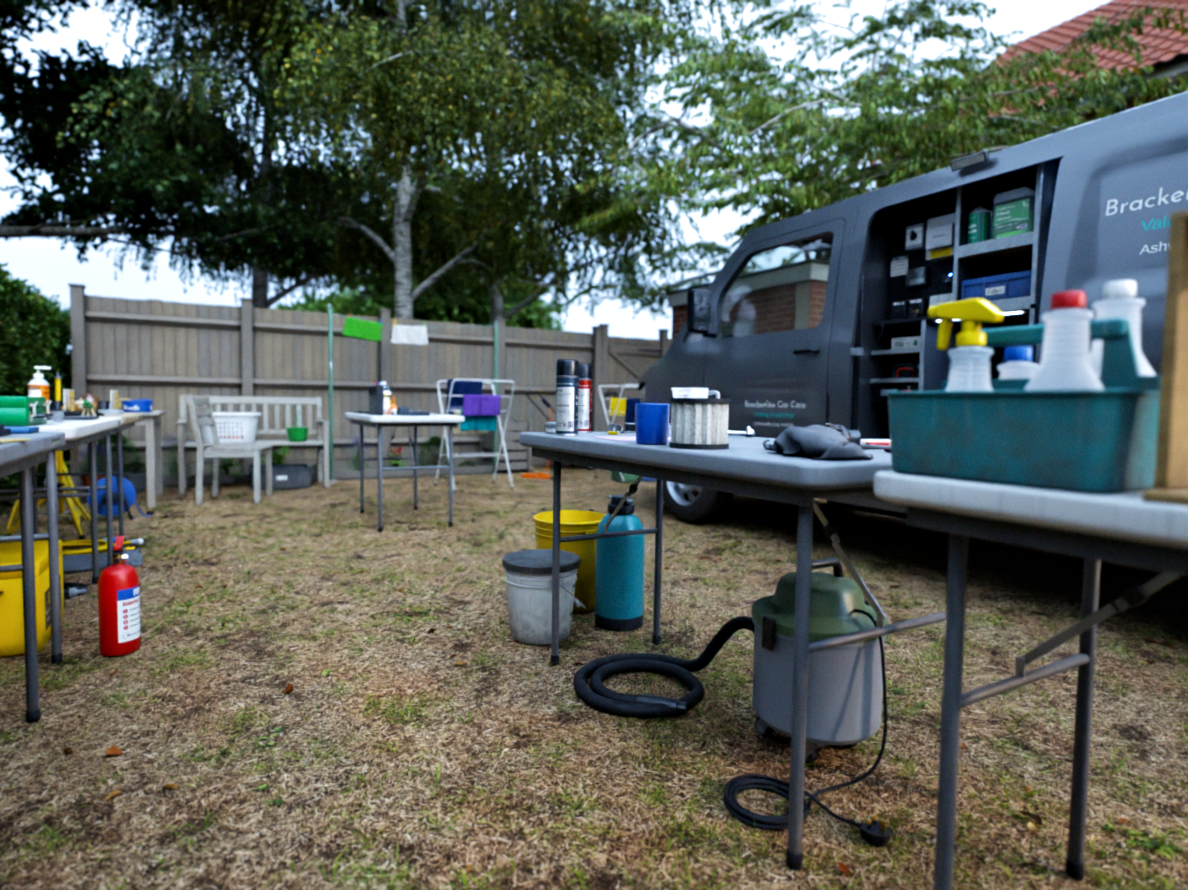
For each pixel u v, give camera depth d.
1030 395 0.794
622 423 9.355
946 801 0.979
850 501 3.492
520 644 2.317
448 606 2.698
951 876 0.985
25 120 8.931
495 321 7.610
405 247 9.661
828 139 6.485
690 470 1.349
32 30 8.057
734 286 8.601
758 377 4.000
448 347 8.130
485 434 8.141
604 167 7.871
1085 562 1.168
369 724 1.728
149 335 6.624
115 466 6.260
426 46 6.396
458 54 6.290
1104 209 2.435
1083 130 2.614
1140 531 0.689
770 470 1.147
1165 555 0.698
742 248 4.271
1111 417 0.732
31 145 9.655
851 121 6.185
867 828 1.285
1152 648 2.362
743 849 1.261
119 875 1.168
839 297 3.521
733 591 3.018
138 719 1.735
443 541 3.987
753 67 7.074
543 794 1.428
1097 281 2.426
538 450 2.051
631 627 2.463
